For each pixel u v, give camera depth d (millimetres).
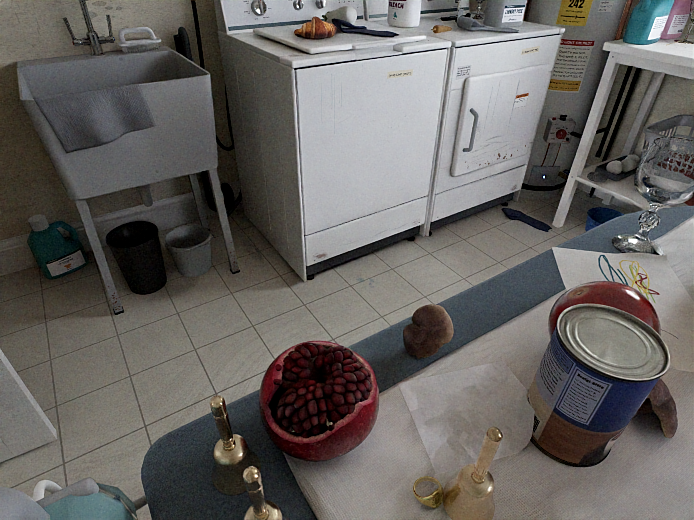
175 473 352
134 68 1736
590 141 2036
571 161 2466
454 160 1969
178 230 1973
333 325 1718
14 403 1168
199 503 333
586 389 308
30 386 1470
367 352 457
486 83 1813
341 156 1651
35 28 1600
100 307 1789
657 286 543
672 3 1716
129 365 1548
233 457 325
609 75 1856
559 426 340
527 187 2516
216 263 2037
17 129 1726
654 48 1702
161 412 1396
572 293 420
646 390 299
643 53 1697
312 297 1850
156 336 1662
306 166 1588
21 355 1579
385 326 1715
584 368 302
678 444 371
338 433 321
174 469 354
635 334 324
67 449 1290
